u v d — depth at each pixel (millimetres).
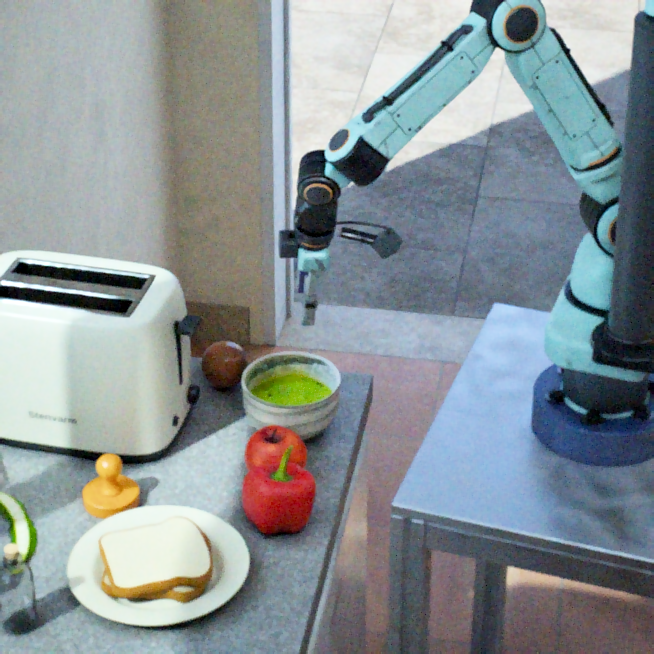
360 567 2380
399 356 4053
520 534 2003
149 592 1934
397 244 1987
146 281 2192
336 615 2167
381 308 4237
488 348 2337
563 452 2124
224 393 2314
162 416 2162
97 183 3337
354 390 2320
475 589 2607
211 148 3899
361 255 4462
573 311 2068
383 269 4400
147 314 2126
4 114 2789
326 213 1951
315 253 1995
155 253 3822
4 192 2817
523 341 2352
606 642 3217
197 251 4019
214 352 2299
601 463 2107
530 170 4875
